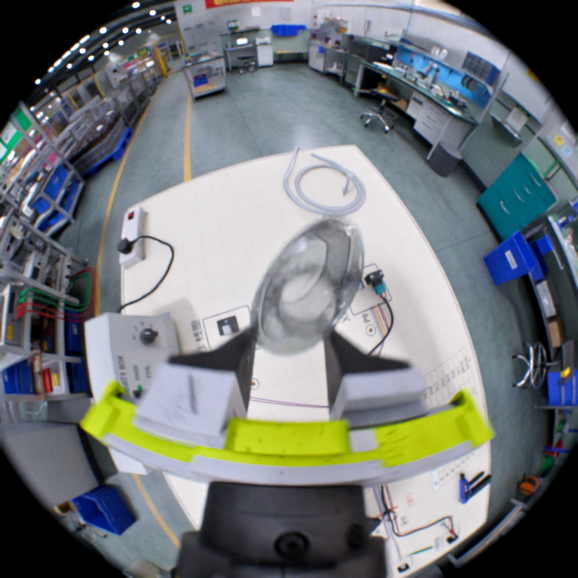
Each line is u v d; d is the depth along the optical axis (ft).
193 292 1.333
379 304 1.300
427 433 0.186
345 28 5.636
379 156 5.827
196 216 1.542
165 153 6.122
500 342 3.719
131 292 1.334
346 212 1.498
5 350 1.126
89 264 4.572
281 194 1.599
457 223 4.964
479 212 5.231
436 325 1.243
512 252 3.325
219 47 7.918
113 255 4.633
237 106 7.313
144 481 2.694
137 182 5.627
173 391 0.218
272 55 9.667
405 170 5.641
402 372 0.249
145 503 2.411
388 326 1.252
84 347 3.747
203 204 1.583
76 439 2.440
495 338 3.770
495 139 3.686
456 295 4.199
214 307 1.299
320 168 1.715
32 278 2.337
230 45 8.545
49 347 2.711
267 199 1.582
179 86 10.302
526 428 2.560
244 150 5.844
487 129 3.766
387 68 5.290
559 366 2.156
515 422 2.779
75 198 5.256
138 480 2.674
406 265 1.393
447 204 5.212
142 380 0.809
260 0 4.462
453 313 1.268
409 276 1.365
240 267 1.388
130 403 0.230
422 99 5.219
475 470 0.787
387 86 6.912
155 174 5.684
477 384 1.071
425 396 1.086
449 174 5.822
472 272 4.413
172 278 1.367
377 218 1.527
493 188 4.153
